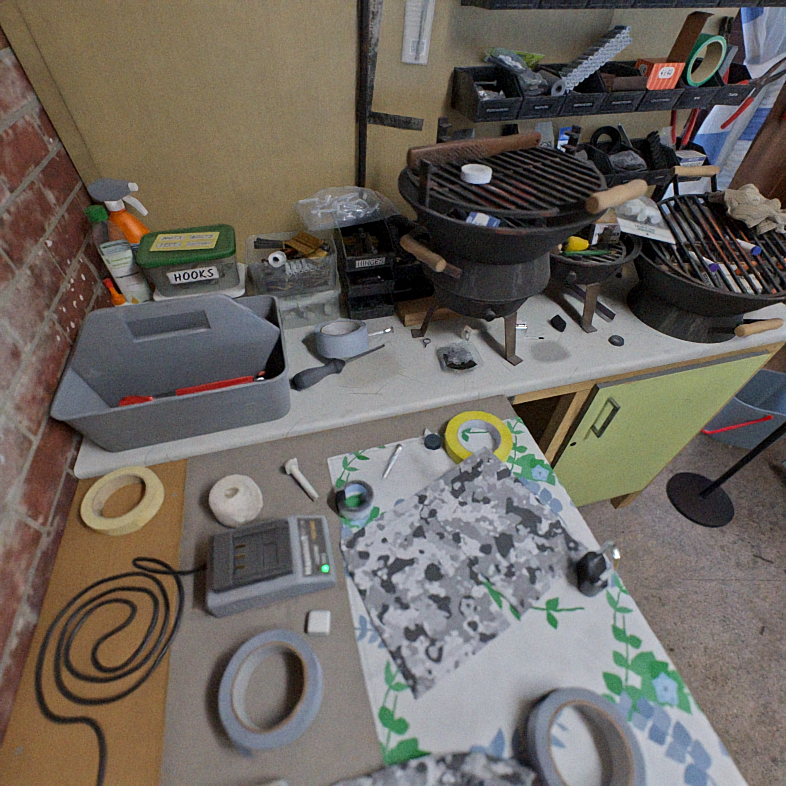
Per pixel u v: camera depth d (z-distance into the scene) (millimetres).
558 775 405
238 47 801
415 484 678
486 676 498
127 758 445
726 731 1200
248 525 627
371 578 571
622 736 426
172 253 805
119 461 684
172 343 690
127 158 884
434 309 859
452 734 458
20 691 484
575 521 636
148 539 611
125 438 668
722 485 1761
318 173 1005
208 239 837
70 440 682
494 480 665
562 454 1115
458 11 849
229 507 592
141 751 449
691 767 444
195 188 959
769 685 1277
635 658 513
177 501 653
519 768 421
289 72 849
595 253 854
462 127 1014
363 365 848
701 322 889
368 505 624
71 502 653
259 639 484
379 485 675
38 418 615
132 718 468
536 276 726
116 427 642
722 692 1263
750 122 1682
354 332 807
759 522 1647
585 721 470
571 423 1039
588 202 528
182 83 818
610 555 1549
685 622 1395
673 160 1089
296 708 440
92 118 821
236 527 624
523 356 874
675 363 958
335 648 517
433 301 870
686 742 458
